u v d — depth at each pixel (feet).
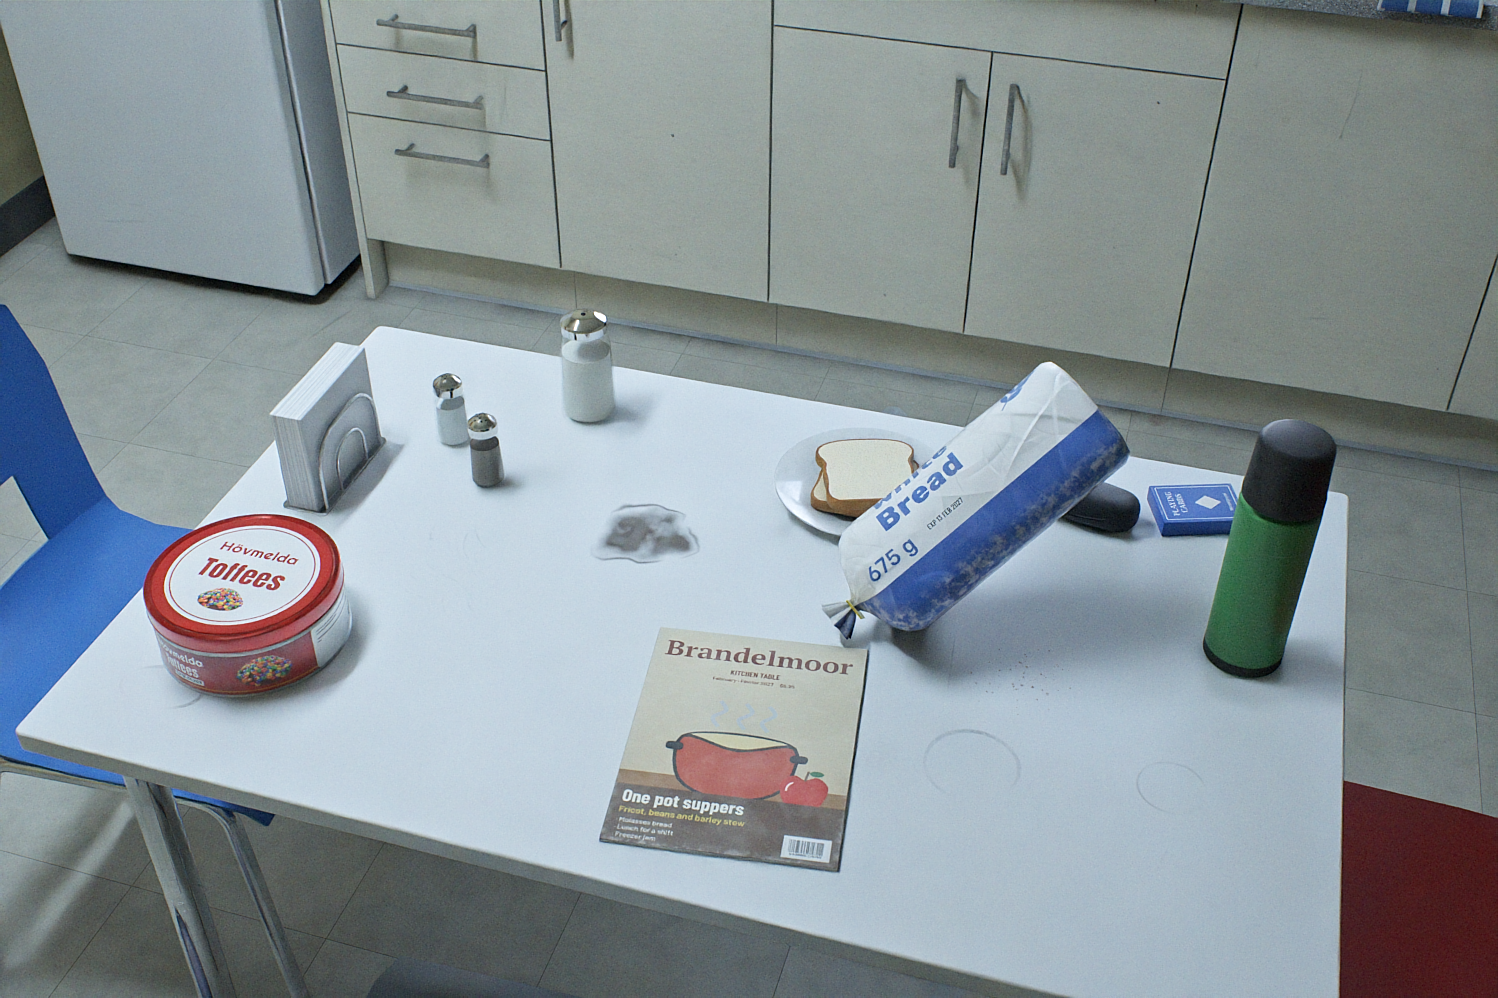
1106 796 4.816
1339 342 9.600
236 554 5.282
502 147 10.509
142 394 10.646
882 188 9.880
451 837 4.687
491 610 5.451
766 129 9.872
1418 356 9.506
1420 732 8.298
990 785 4.849
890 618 5.120
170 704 5.103
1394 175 8.912
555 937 7.294
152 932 7.309
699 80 9.808
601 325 6.072
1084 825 4.729
